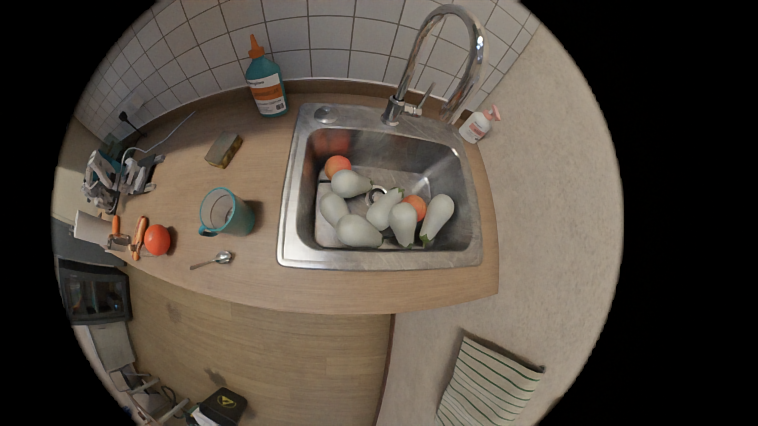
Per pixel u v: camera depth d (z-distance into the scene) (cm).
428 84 35.7
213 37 17.8
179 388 74.6
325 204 45.4
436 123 42.5
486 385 17.8
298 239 33.6
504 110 27.1
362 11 17.4
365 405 92.5
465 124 38.8
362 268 32.7
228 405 66.7
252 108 41.3
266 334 106.2
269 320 109.0
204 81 31.2
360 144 46.0
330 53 30.1
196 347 96.0
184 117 41.3
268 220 34.4
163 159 36.4
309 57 31.1
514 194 29.8
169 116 38.5
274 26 20.3
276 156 37.7
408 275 33.1
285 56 30.1
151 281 104.9
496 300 32.4
